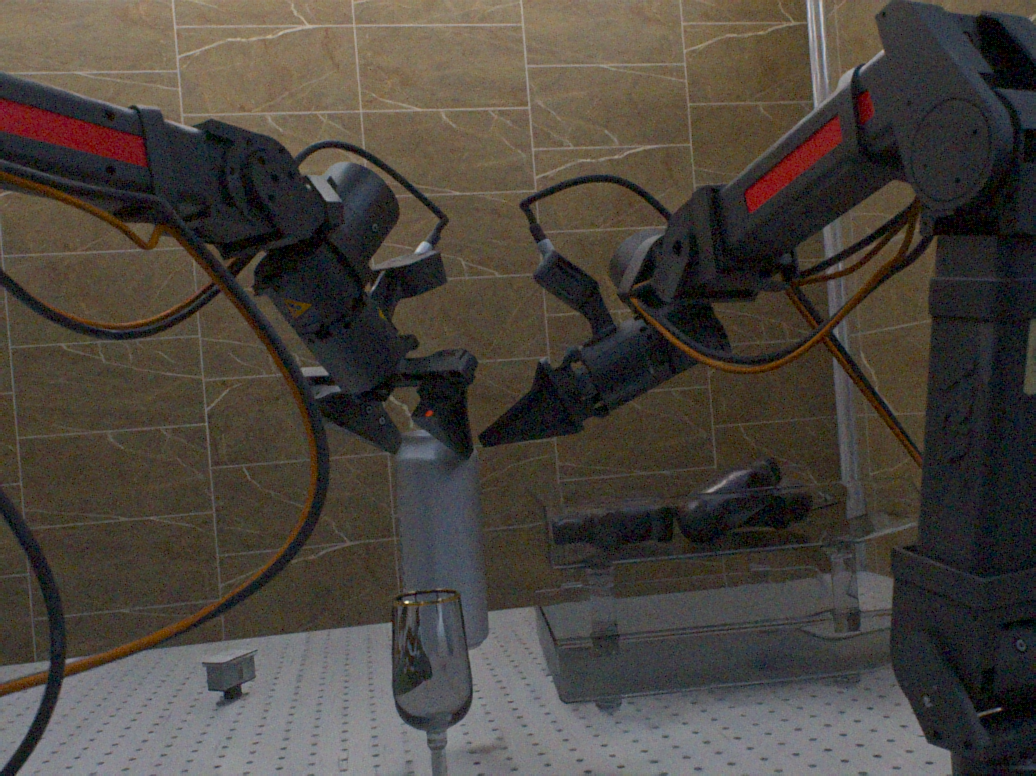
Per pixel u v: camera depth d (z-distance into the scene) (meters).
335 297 0.666
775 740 0.756
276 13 1.307
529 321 1.365
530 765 0.743
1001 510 0.498
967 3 1.111
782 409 1.430
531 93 1.367
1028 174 0.463
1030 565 0.514
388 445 0.792
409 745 0.812
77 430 1.260
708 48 1.413
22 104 0.504
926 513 0.532
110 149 0.542
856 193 0.606
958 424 0.507
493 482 1.355
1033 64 0.528
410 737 0.832
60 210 1.258
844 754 0.716
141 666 1.181
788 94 1.434
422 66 1.340
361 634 1.267
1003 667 0.510
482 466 1.352
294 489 1.308
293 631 1.306
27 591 1.249
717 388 1.412
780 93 1.432
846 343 1.427
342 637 1.257
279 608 1.303
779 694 0.872
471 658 1.093
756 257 0.686
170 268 1.281
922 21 0.489
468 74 1.351
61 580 1.256
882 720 0.783
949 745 0.510
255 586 0.499
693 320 0.747
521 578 1.361
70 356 1.259
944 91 0.480
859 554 1.433
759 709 0.835
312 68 1.315
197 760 0.815
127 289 1.272
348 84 1.323
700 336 0.749
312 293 0.657
